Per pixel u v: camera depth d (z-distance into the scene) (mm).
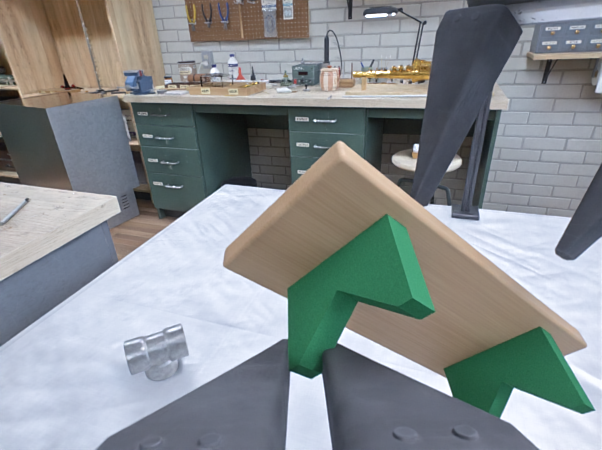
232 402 98
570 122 2259
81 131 2287
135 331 618
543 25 1972
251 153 3060
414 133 2546
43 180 2425
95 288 729
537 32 2034
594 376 506
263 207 1024
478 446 72
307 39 2540
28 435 467
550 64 2165
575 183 2388
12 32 2888
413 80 2037
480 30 204
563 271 713
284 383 123
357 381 110
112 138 2470
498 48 207
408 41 2351
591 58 2103
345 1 2370
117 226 2706
